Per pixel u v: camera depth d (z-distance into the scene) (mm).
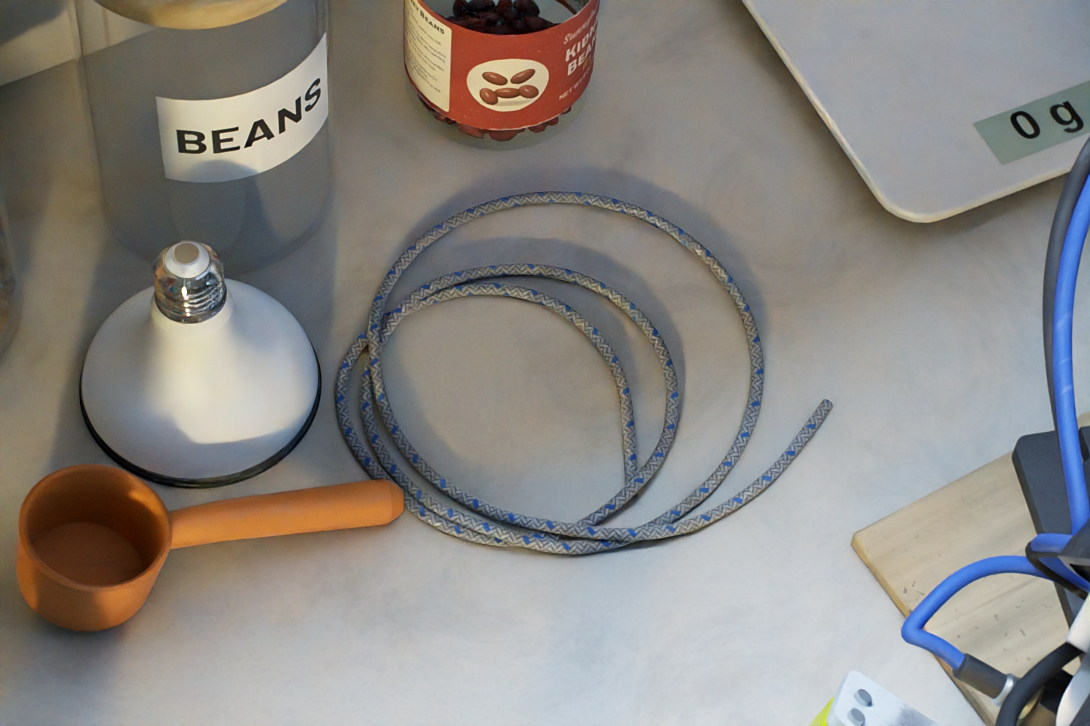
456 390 1065
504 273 1094
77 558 1005
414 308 1081
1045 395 1079
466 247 1104
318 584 1014
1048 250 788
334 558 1021
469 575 1020
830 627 1015
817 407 1065
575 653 1004
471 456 1049
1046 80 1146
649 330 1080
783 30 1154
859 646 1012
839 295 1100
